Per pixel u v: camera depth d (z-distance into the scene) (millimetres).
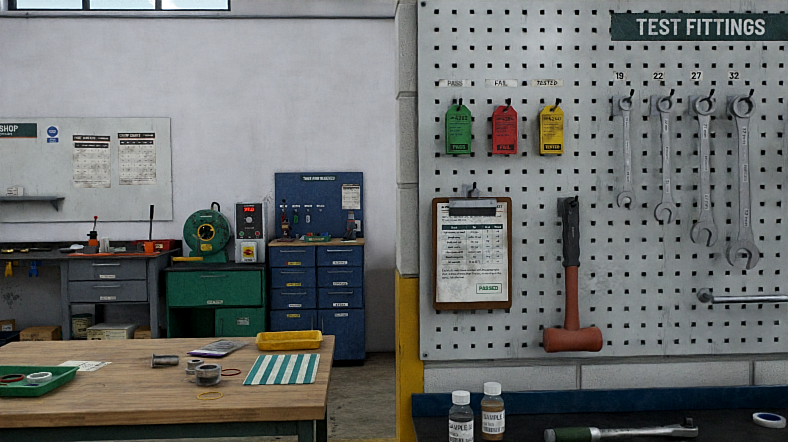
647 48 1491
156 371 1987
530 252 1477
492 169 1465
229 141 5497
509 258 1440
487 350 1483
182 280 4941
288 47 5484
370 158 5559
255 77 5483
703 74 1477
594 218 1481
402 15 1462
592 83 1489
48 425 1635
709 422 1416
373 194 5575
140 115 5453
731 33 1475
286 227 5224
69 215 5448
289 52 5486
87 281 4807
